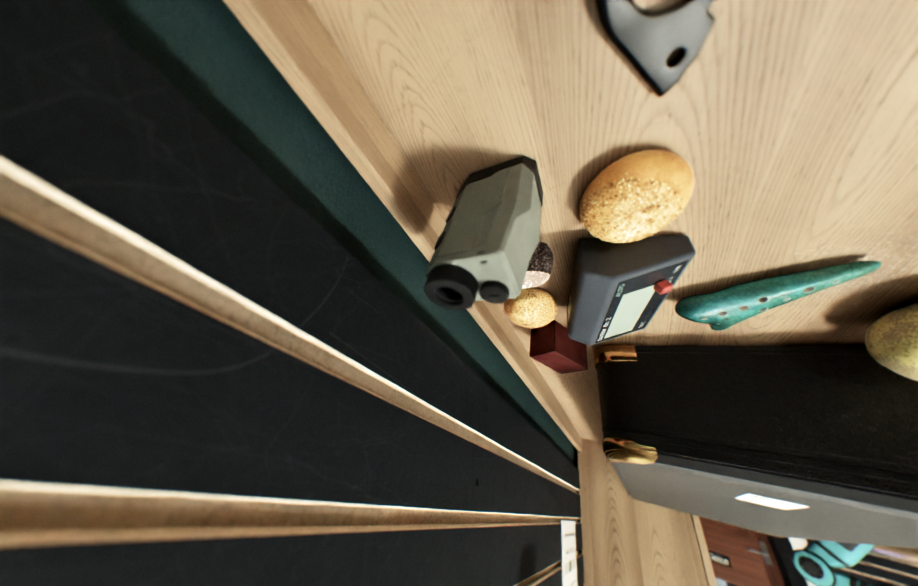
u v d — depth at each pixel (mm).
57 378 80
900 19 114
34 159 81
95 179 90
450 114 190
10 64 79
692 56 132
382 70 179
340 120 168
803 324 268
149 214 100
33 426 75
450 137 204
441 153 216
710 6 124
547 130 183
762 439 258
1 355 73
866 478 217
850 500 216
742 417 274
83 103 90
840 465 227
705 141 166
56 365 80
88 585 80
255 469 119
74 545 79
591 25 138
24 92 81
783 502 273
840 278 201
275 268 137
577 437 901
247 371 121
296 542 130
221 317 126
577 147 187
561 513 624
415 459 211
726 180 181
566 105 169
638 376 345
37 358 77
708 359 319
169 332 101
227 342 116
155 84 106
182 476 99
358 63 179
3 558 70
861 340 267
